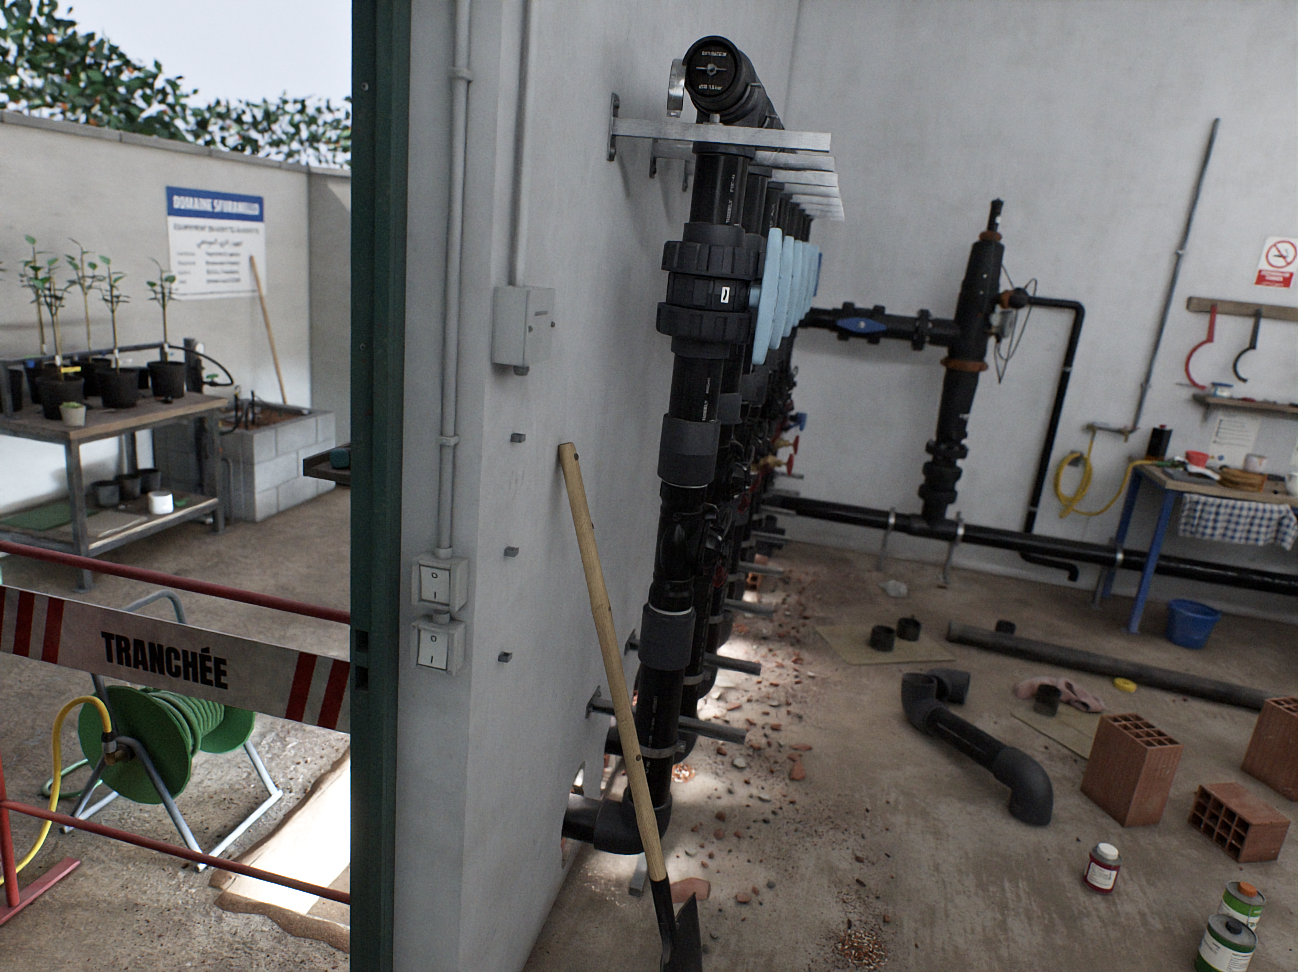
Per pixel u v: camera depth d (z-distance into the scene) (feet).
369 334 4.059
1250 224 14.186
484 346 4.061
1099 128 14.337
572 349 5.369
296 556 14.049
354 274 3.998
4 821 6.491
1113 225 14.652
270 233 17.660
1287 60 13.512
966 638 13.215
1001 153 14.767
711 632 9.482
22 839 7.449
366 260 3.966
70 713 9.283
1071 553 14.823
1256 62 13.611
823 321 14.801
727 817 8.692
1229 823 8.903
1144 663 13.311
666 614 6.570
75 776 8.307
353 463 4.259
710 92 4.995
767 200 8.181
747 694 11.147
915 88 14.819
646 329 7.317
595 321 5.769
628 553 8.086
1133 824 9.209
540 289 4.130
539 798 6.328
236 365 17.292
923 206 15.265
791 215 10.731
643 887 7.634
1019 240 15.046
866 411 16.410
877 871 8.140
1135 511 15.743
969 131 14.795
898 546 16.933
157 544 13.955
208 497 14.436
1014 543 15.005
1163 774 9.094
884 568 16.309
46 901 6.835
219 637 5.558
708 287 5.756
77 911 6.771
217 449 14.280
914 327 14.453
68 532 12.372
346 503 16.836
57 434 11.375
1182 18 13.689
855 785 9.444
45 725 9.036
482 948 5.530
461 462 4.246
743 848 8.265
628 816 7.119
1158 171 14.298
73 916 6.721
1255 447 15.014
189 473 15.393
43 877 7.015
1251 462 13.605
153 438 15.458
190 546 14.011
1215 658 13.769
